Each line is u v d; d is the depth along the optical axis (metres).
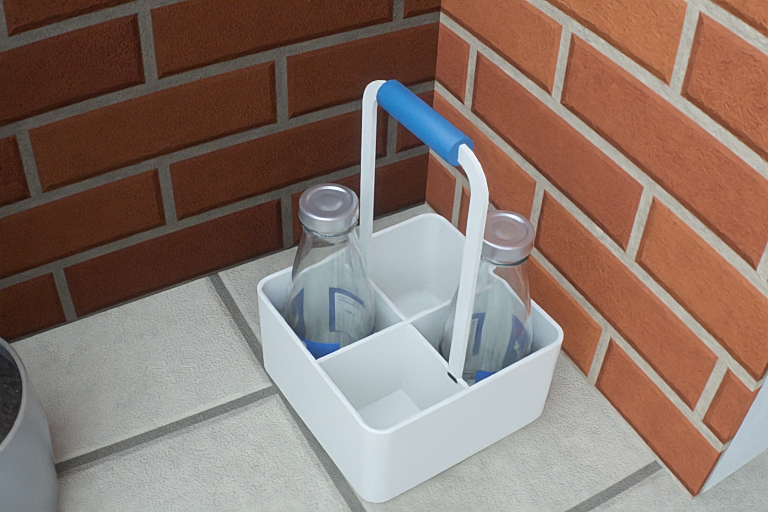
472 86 0.776
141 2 0.630
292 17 0.709
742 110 0.502
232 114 0.741
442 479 0.683
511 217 0.620
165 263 0.806
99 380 0.744
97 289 0.783
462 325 0.614
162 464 0.682
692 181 0.565
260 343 0.784
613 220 0.657
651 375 0.671
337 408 0.630
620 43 0.584
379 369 0.707
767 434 0.670
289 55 0.731
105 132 0.687
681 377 0.637
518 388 0.667
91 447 0.690
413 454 0.636
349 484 0.677
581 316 0.737
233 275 0.848
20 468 0.548
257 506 0.658
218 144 0.753
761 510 0.654
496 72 0.735
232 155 0.768
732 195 0.534
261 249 0.857
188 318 0.804
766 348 0.544
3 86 0.612
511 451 0.704
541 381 0.683
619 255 0.664
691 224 0.579
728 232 0.548
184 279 0.831
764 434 0.664
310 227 0.620
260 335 0.792
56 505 0.632
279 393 0.743
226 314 0.809
